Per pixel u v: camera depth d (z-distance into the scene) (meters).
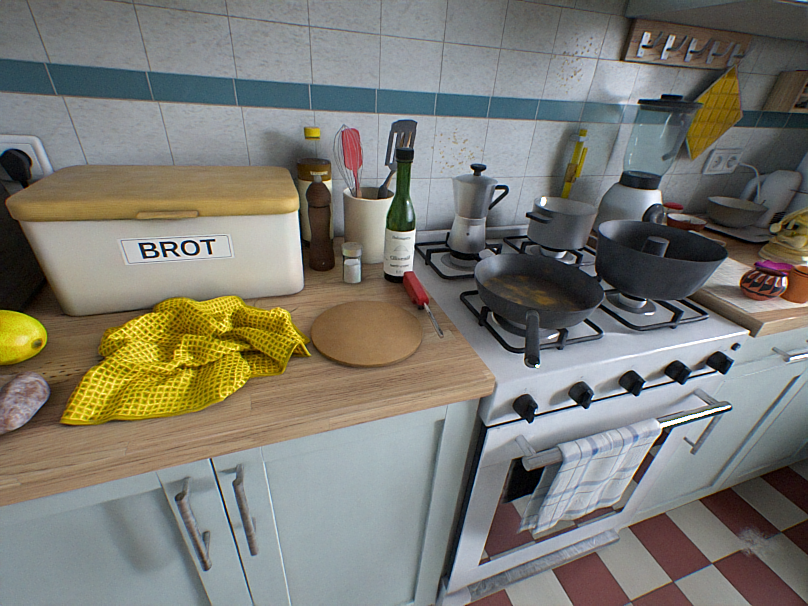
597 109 1.091
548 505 0.718
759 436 1.202
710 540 1.316
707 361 0.785
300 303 0.718
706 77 1.162
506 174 1.100
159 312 0.592
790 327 0.823
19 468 0.404
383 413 0.533
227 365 0.531
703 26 1.044
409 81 0.890
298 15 0.762
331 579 0.782
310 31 0.781
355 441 0.592
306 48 0.793
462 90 0.940
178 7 0.701
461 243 0.926
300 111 0.846
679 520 1.368
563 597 1.136
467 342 0.648
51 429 0.446
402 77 0.880
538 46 0.948
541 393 0.651
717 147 1.323
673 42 1.047
